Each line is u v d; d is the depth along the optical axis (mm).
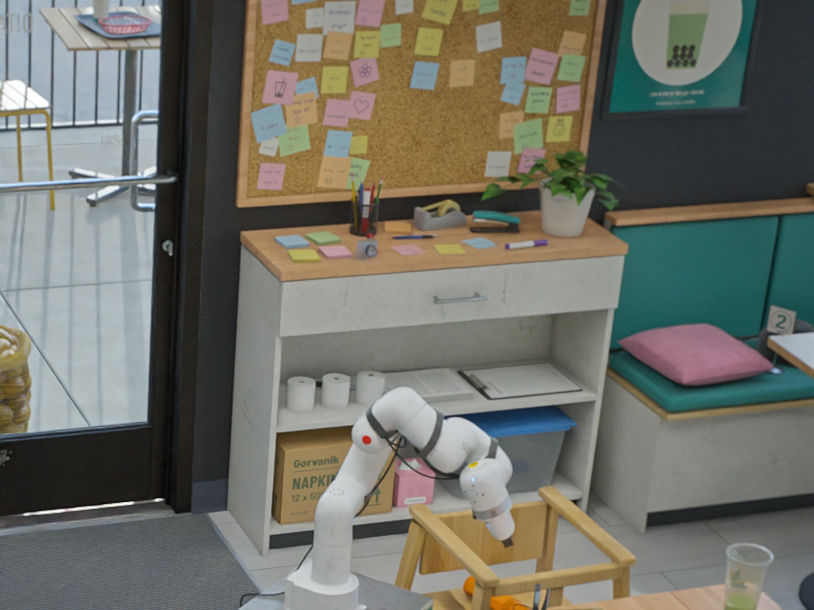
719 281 6572
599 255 6049
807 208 6537
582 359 6352
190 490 6363
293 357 6253
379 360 6354
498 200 6271
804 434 6412
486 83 6075
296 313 5817
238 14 5755
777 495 6483
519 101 6134
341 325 5880
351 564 6137
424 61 5981
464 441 4166
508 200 6282
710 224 6469
